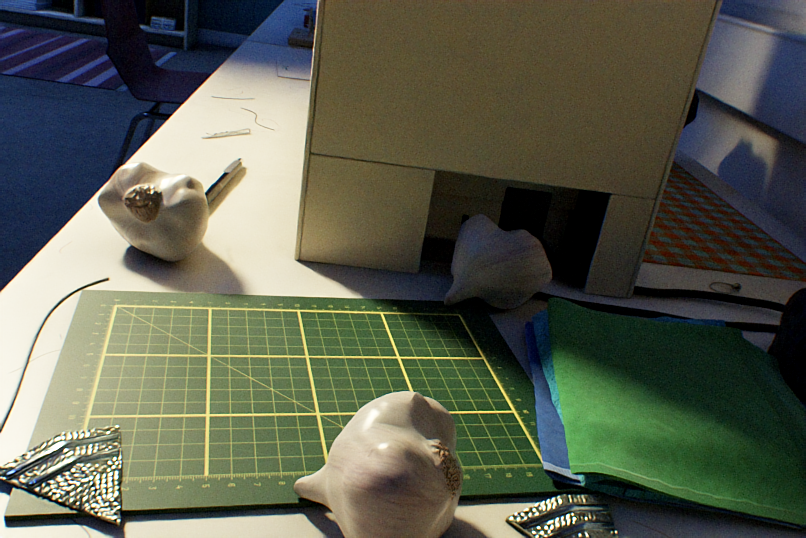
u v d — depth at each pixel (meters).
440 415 0.287
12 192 2.382
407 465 0.249
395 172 0.483
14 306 0.397
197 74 2.230
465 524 0.303
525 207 0.551
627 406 0.357
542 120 0.475
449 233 0.557
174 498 0.287
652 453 0.336
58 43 4.474
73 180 2.556
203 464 0.307
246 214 0.565
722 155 1.024
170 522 0.279
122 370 0.356
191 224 0.456
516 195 0.547
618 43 0.458
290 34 1.307
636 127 0.481
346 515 0.257
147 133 2.291
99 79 3.848
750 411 0.371
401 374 0.392
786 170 0.875
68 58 4.162
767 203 0.906
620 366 0.392
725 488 0.332
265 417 0.341
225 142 0.721
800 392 0.435
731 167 0.997
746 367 0.415
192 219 0.455
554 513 0.306
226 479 0.301
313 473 0.312
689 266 0.612
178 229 0.455
